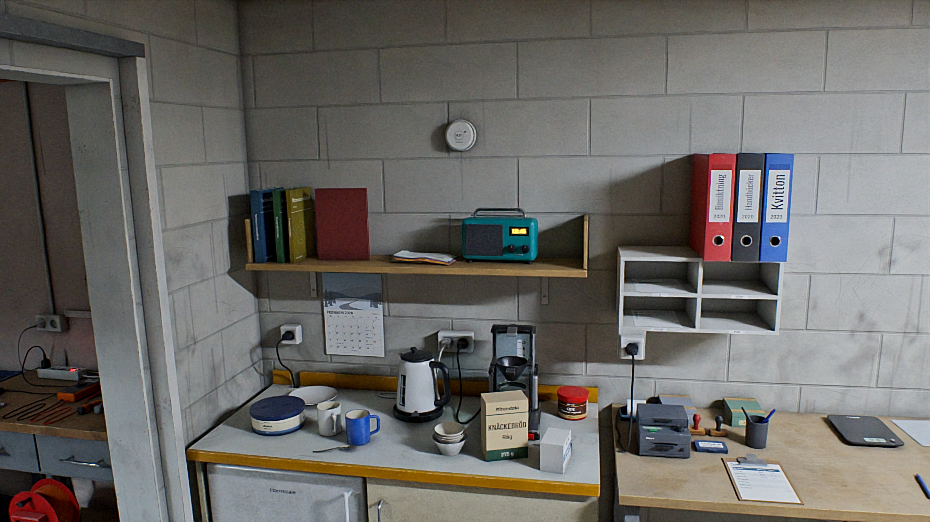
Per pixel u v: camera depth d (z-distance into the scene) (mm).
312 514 2019
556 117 2204
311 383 2560
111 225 1808
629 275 2246
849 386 2173
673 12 2070
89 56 1652
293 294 2520
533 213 2279
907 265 2068
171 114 1997
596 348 2323
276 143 2420
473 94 2244
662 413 1992
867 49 1978
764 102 2066
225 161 2307
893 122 2000
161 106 1948
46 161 2635
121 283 1837
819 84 2024
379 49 2280
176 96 2019
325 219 2297
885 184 2038
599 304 2292
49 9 1518
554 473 1846
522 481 1812
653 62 2110
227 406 2348
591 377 2346
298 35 2328
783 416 2191
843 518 1616
